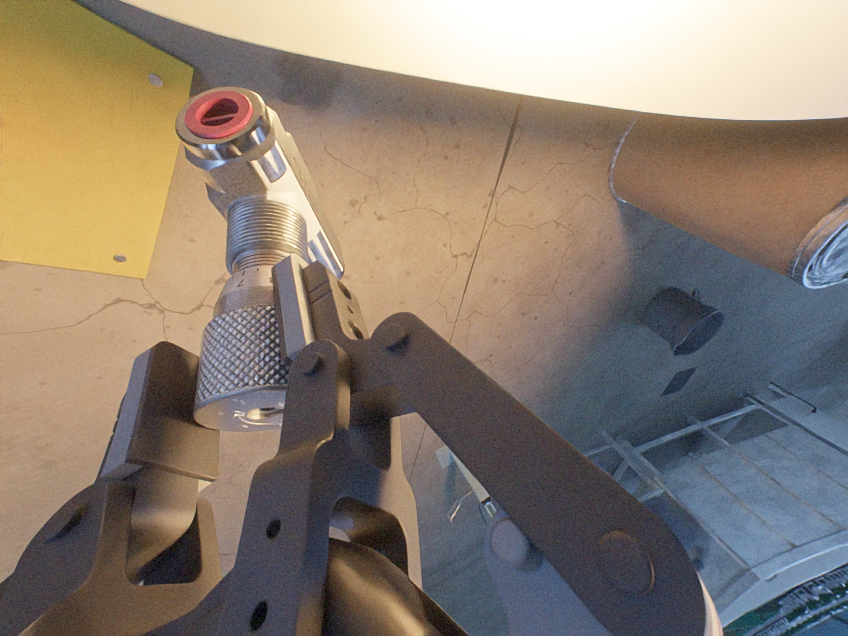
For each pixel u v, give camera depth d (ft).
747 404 13.760
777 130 4.132
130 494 0.317
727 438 14.363
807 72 1.586
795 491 10.949
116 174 3.033
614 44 1.151
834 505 11.062
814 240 3.842
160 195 3.201
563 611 0.179
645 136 4.902
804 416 13.606
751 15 1.325
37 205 2.988
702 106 1.447
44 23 2.636
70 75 2.738
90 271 3.299
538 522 0.176
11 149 2.826
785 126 4.121
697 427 12.137
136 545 0.319
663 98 1.344
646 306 7.833
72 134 2.859
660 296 7.706
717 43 1.322
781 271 4.285
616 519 0.165
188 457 0.361
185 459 0.358
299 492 0.216
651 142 4.842
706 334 7.848
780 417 13.329
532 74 1.083
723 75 1.410
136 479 0.328
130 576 0.328
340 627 0.194
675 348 7.782
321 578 0.201
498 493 0.188
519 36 1.013
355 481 0.249
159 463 0.337
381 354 0.264
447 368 0.236
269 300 0.393
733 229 4.331
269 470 0.233
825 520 10.631
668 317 7.515
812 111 1.734
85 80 2.763
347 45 0.856
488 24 0.964
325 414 0.258
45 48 2.672
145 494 0.323
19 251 3.093
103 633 0.261
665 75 1.295
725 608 9.501
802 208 3.877
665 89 1.326
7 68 2.677
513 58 1.035
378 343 0.270
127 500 0.313
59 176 2.943
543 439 0.192
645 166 4.910
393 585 0.219
